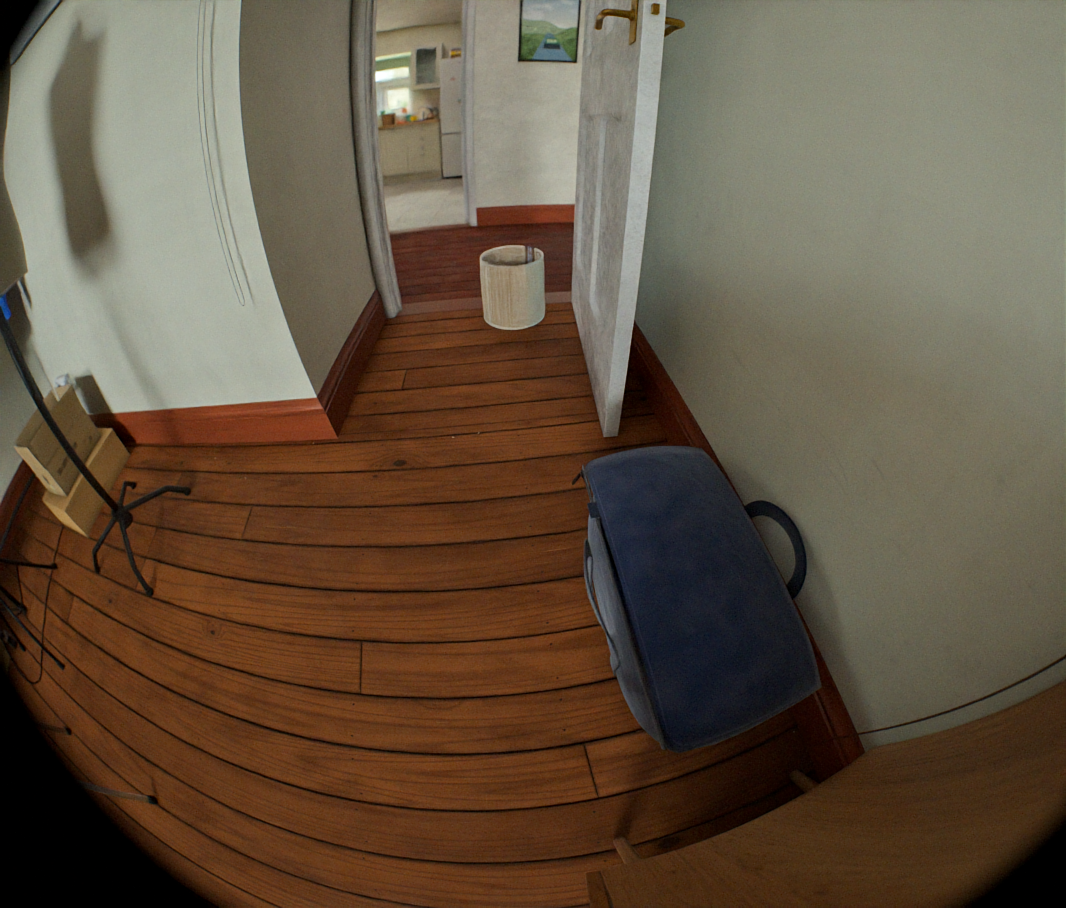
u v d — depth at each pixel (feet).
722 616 1.339
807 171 1.468
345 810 0.750
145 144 1.115
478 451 3.177
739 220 2.097
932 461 0.983
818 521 1.599
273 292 2.224
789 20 1.214
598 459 2.243
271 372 2.587
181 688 0.849
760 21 1.407
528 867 0.704
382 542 2.349
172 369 2.205
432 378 3.944
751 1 1.398
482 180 8.231
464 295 5.609
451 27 12.797
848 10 0.874
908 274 1.052
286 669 1.386
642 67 1.688
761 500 1.932
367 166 3.713
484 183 8.287
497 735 1.405
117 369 1.904
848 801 0.473
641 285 3.898
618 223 2.444
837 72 1.093
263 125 1.710
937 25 0.547
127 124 0.912
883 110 0.953
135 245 1.482
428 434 3.282
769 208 1.805
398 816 0.835
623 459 2.186
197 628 1.296
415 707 1.456
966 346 0.840
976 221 0.724
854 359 1.378
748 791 1.072
